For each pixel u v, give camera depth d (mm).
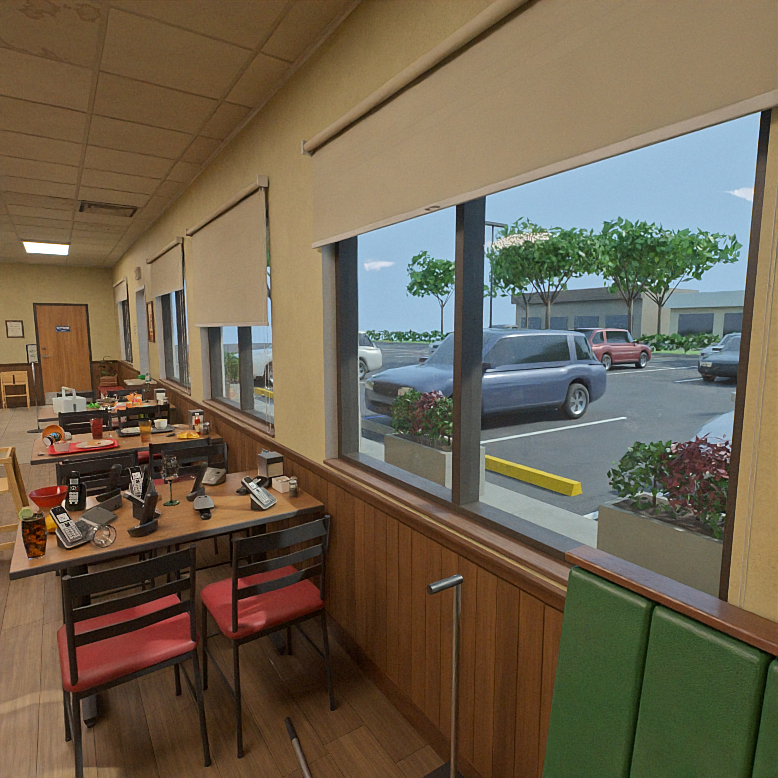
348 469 2316
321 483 2545
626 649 1000
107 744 1904
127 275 8468
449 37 1445
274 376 3008
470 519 1712
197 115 3029
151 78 2582
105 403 4972
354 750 1874
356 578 2299
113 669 1627
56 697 2147
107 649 1707
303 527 1892
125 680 1656
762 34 859
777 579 922
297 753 1825
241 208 3224
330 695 2064
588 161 1138
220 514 2245
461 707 1720
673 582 989
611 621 1030
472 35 1391
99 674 1604
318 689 2189
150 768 1800
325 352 2436
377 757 1844
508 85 1326
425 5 1625
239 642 1846
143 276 7007
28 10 2031
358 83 1995
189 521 2165
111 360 10764
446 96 1533
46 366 10149
